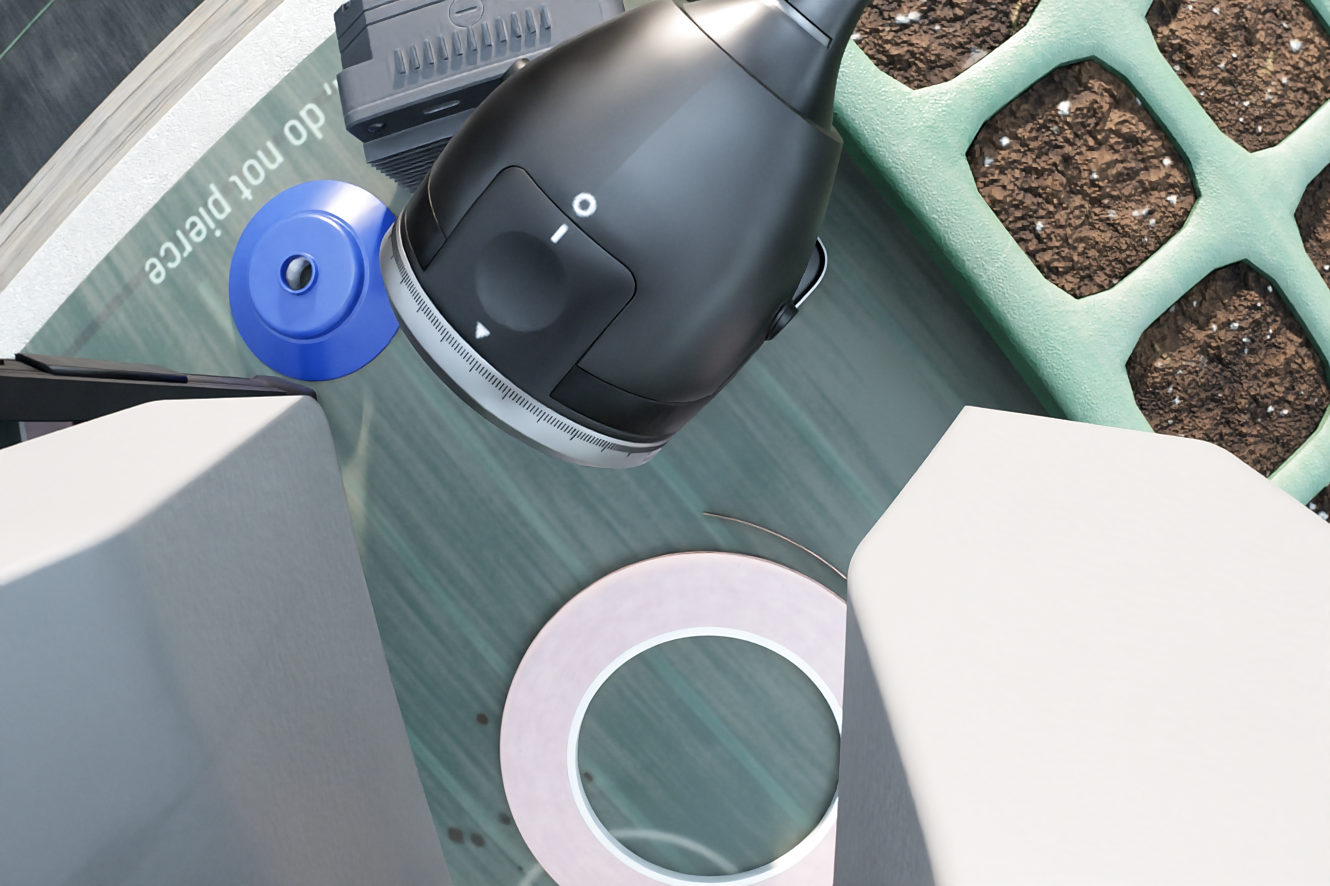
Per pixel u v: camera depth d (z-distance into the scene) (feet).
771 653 1.002
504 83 0.432
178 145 1.053
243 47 1.053
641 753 1.004
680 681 1.004
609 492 1.012
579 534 1.012
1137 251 0.808
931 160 0.806
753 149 0.396
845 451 1.005
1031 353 0.801
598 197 0.388
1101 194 0.813
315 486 0.214
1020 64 0.805
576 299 0.397
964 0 0.821
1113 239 0.809
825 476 1.005
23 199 1.146
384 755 0.243
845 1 0.409
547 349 0.406
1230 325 0.806
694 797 1.000
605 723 1.006
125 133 1.143
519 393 0.415
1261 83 0.808
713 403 1.011
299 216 0.983
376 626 0.246
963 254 0.803
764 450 1.008
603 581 0.991
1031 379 0.839
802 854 0.976
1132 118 0.812
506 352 0.408
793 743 0.998
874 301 1.008
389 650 1.016
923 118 0.807
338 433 1.023
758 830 0.997
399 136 0.839
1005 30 0.819
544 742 0.989
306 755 0.196
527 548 1.013
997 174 0.814
